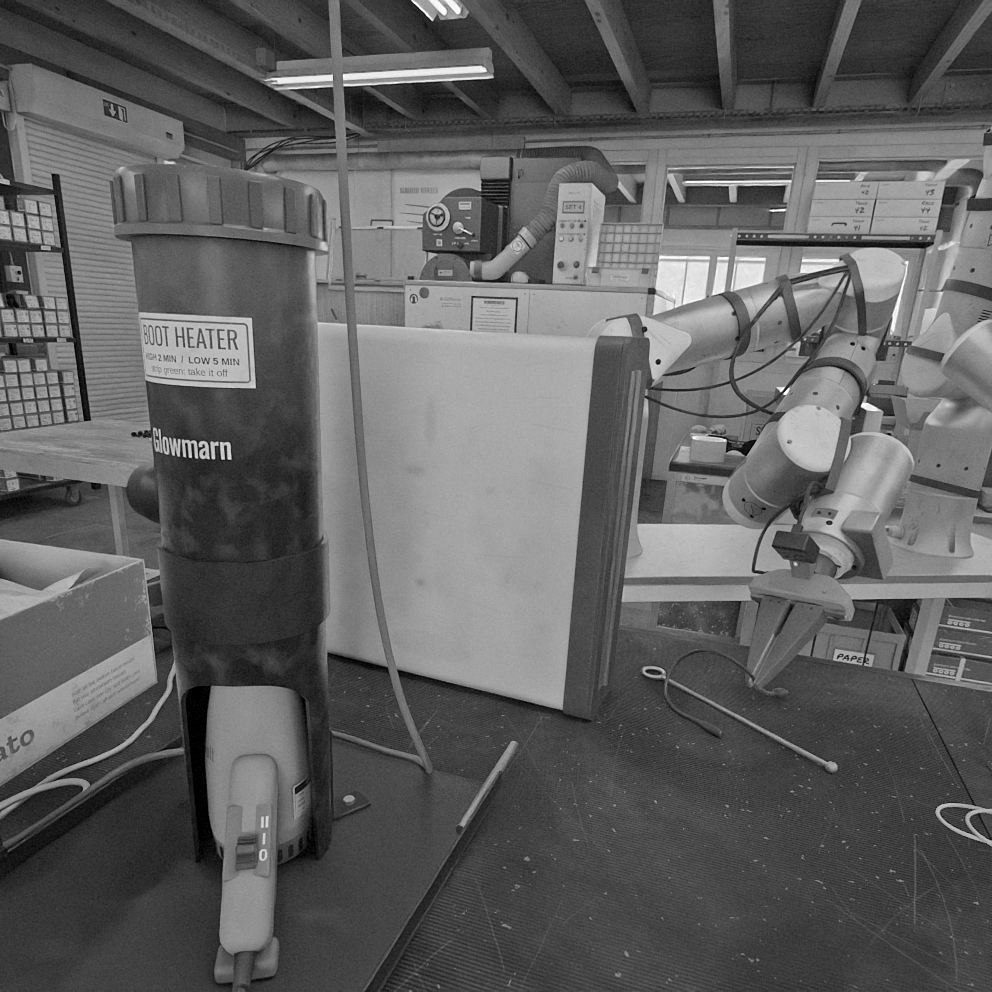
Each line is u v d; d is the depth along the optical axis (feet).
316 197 1.430
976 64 15.098
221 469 1.474
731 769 2.505
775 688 3.101
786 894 1.954
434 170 20.217
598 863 2.033
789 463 3.166
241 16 14.539
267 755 1.763
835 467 3.112
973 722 2.902
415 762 2.373
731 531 5.155
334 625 3.092
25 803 2.159
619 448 2.419
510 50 13.831
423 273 16.217
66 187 16.450
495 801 2.275
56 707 2.401
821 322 3.886
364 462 1.758
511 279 15.499
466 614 2.820
